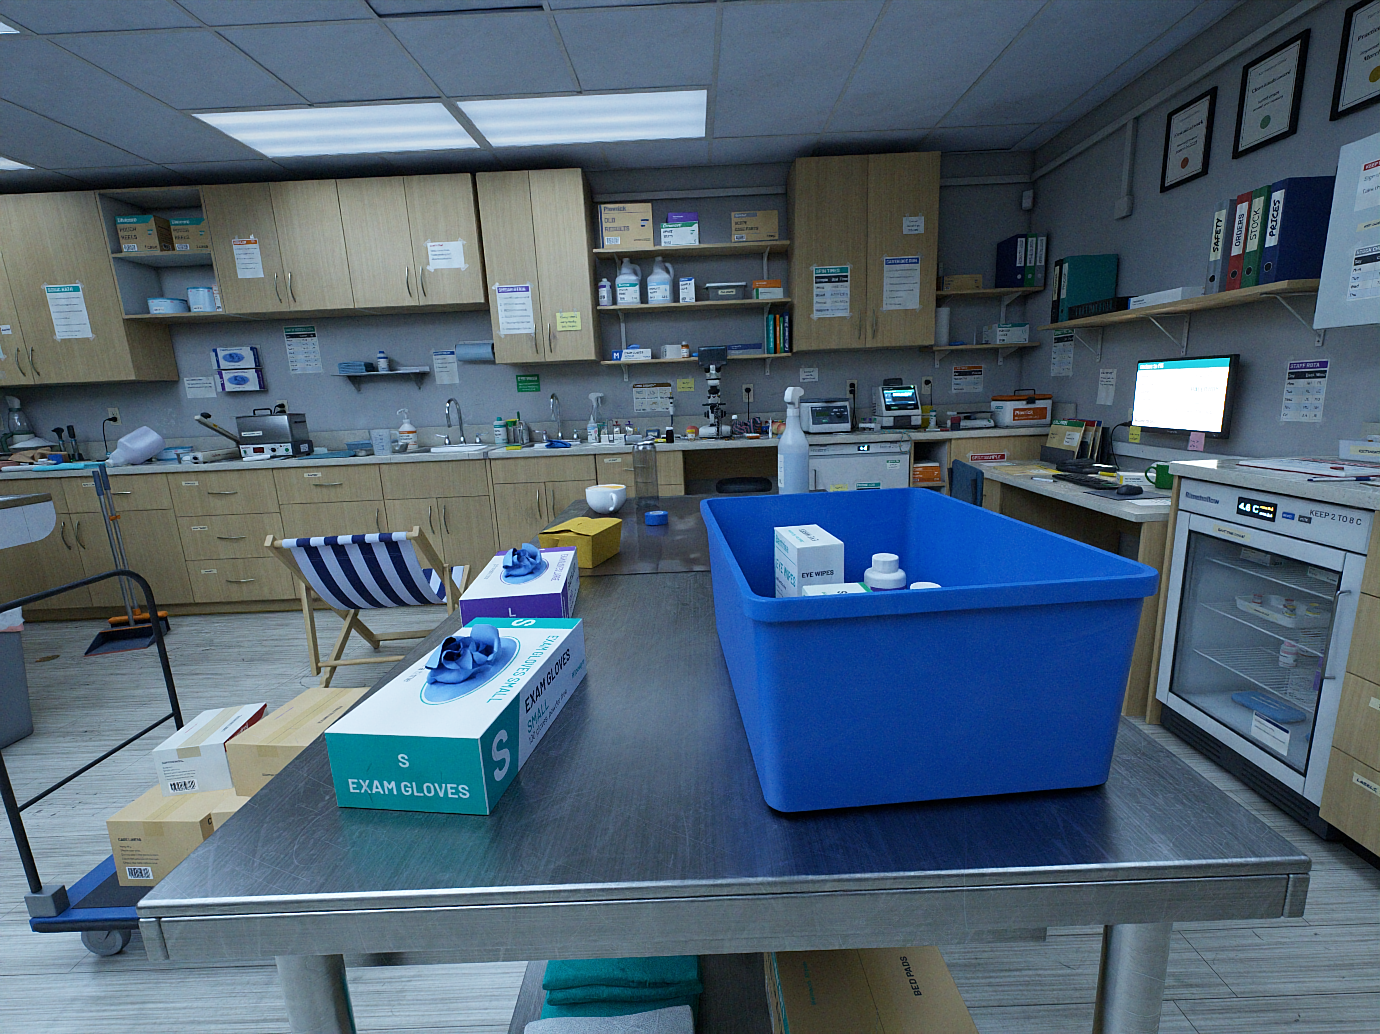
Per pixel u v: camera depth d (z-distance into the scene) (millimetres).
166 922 399
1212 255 2224
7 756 2284
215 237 3572
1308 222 1962
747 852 418
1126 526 3076
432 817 467
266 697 2661
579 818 459
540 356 3712
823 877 395
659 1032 829
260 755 1347
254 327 3990
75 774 1430
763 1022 947
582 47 2460
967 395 4089
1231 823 425
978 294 3814
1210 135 2510
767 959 939
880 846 418
